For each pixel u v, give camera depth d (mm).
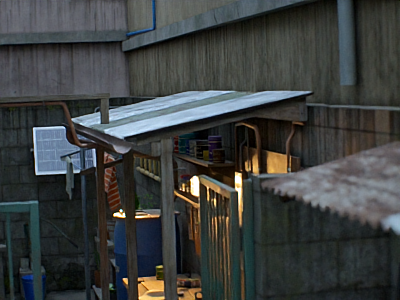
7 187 11763
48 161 11492
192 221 8134
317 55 5570
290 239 4161
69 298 11490
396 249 4192
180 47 9411
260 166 6076
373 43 4753
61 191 11892
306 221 4171
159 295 7441
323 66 5480
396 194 2694
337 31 5233
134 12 12139
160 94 10583
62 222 11912
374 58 4750
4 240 11786
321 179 3213
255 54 6840
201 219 5041
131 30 12440
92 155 11604
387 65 4599
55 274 11926
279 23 6253
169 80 10038
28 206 4057
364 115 4492
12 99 6189
